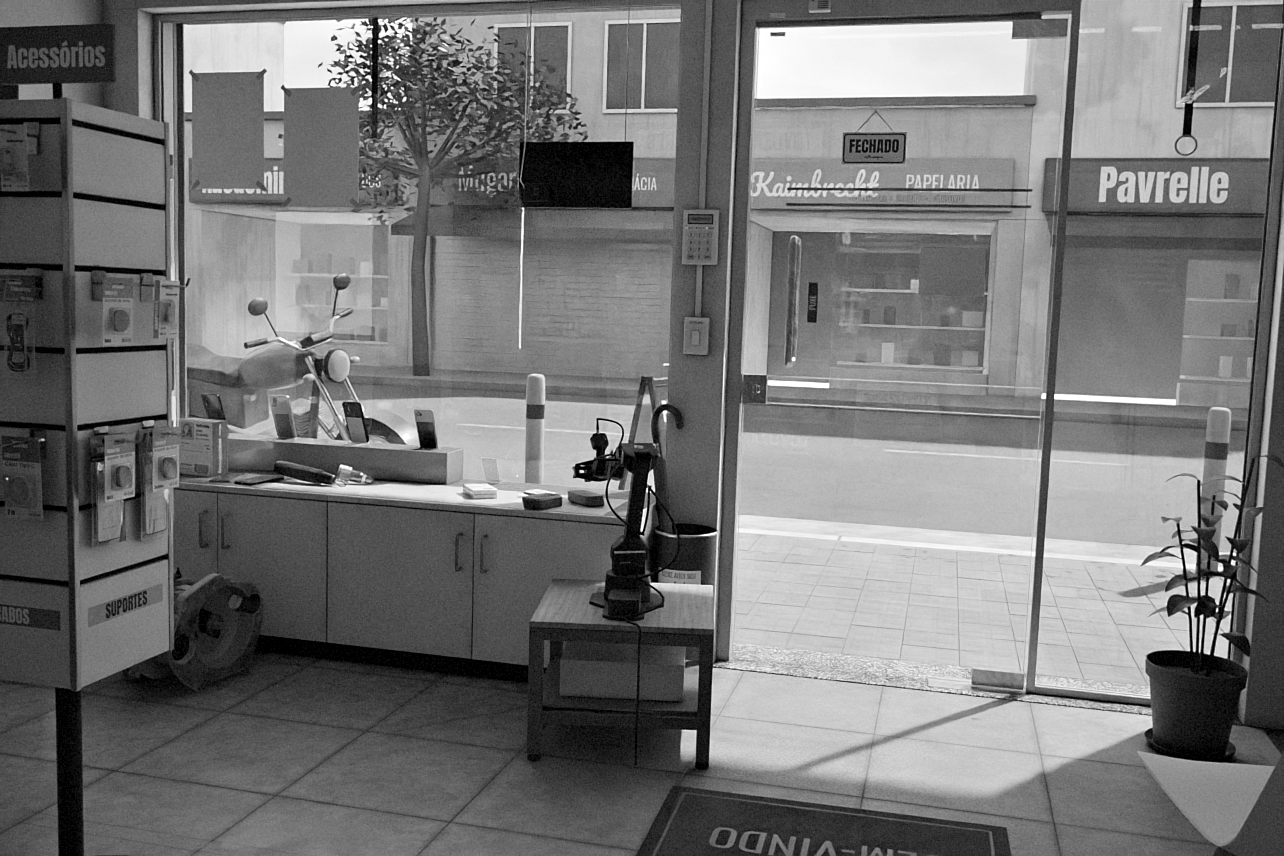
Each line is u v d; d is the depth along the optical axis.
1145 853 2.631
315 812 2.702
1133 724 3.470
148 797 2.753
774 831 2.670
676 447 3.854
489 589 3.614
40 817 2.631
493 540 3.596
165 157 2.161
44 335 1.967
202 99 4.288
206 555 3.861
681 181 3.771
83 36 2.042
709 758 3.102
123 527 2.108
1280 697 3.456
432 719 3.324
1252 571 3.490
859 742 3.253
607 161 3.872
